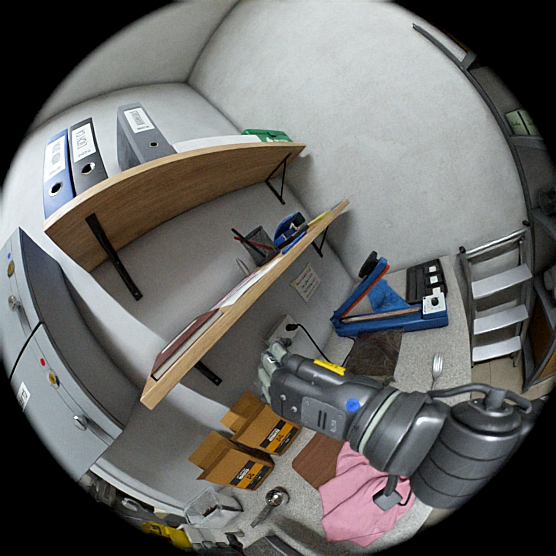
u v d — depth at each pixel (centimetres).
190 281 44.3
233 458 24.9
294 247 37.9
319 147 62.6
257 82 50.6
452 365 24.9
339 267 91.0
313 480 21.0
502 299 39.4
